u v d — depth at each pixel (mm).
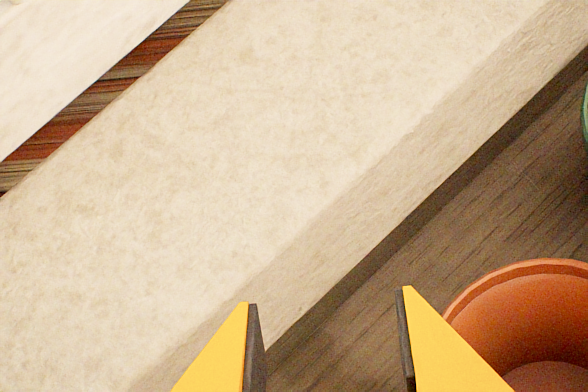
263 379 243
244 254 357
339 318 477
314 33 395
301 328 462
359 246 402
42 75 370
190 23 436
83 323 359
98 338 355
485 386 205
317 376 466
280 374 470
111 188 383
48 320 362
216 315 356
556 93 497
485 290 386
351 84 381
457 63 375
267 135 378
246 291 360
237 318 239
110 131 395
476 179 494
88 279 367
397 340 465
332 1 401
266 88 388
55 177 391
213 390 215
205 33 408
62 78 378
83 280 367
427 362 215
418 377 210
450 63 375
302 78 387
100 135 396
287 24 401
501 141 487
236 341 230
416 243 486
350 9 397
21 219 385
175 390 217
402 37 385
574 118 498
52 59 369
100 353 352
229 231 363
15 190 393
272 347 453
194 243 364
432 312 231
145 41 436
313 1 403
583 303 391
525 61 401
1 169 422
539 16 385
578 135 493
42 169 394
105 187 384
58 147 420
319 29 396
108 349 352
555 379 434
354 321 474
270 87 388
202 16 436
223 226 364
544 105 496
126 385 346
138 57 433
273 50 396
